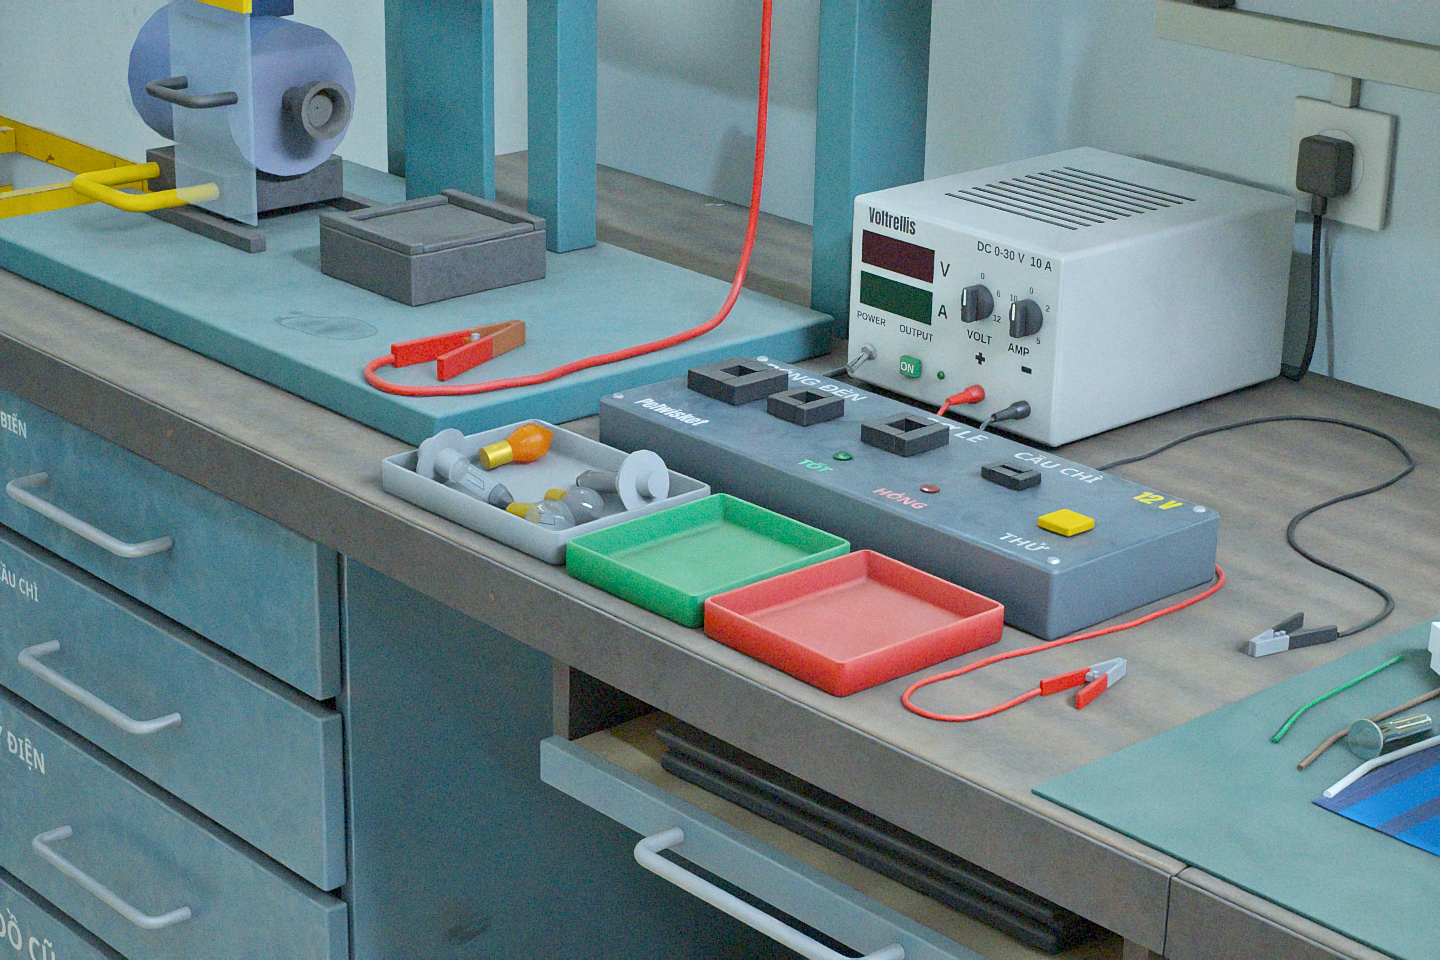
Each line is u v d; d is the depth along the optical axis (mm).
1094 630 1603
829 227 2110
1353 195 2002
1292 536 1741
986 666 1551
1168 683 1534
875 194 1971
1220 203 1967
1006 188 1992
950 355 1931
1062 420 1876
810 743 1503
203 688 2076
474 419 1871
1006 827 1404
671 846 1647
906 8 2072
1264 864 1330
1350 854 1342
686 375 1889
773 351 2046
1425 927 1275
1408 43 1939
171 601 2083
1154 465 1871
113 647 2169
